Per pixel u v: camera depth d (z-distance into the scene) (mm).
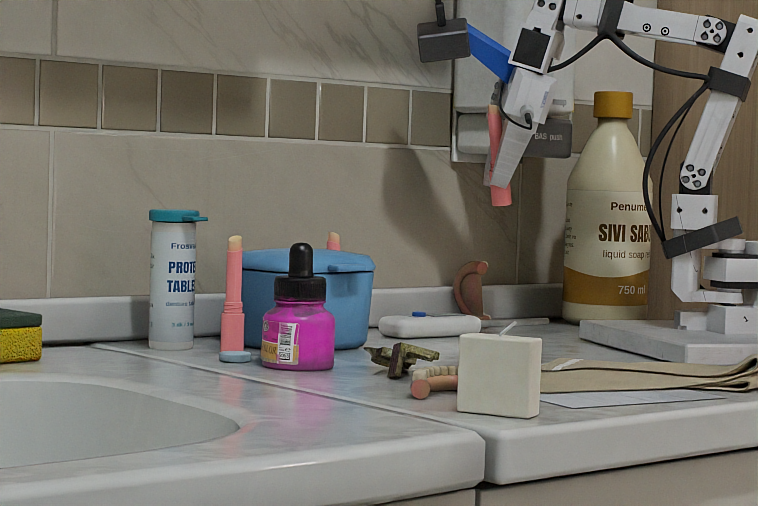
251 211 1256
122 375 976
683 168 1211
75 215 1151
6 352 1012
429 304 1367
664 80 1560
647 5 1562
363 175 1331
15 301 1105
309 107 1288
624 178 1388
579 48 1500
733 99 1197
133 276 1187
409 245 1371
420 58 1243
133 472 668
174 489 675
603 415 877
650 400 938
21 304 1107
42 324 1119
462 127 1380
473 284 1353
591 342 1272
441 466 783
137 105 1180
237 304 1103
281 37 1265
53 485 639
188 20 1205
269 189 1267
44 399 964
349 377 1003
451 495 808
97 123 1159
